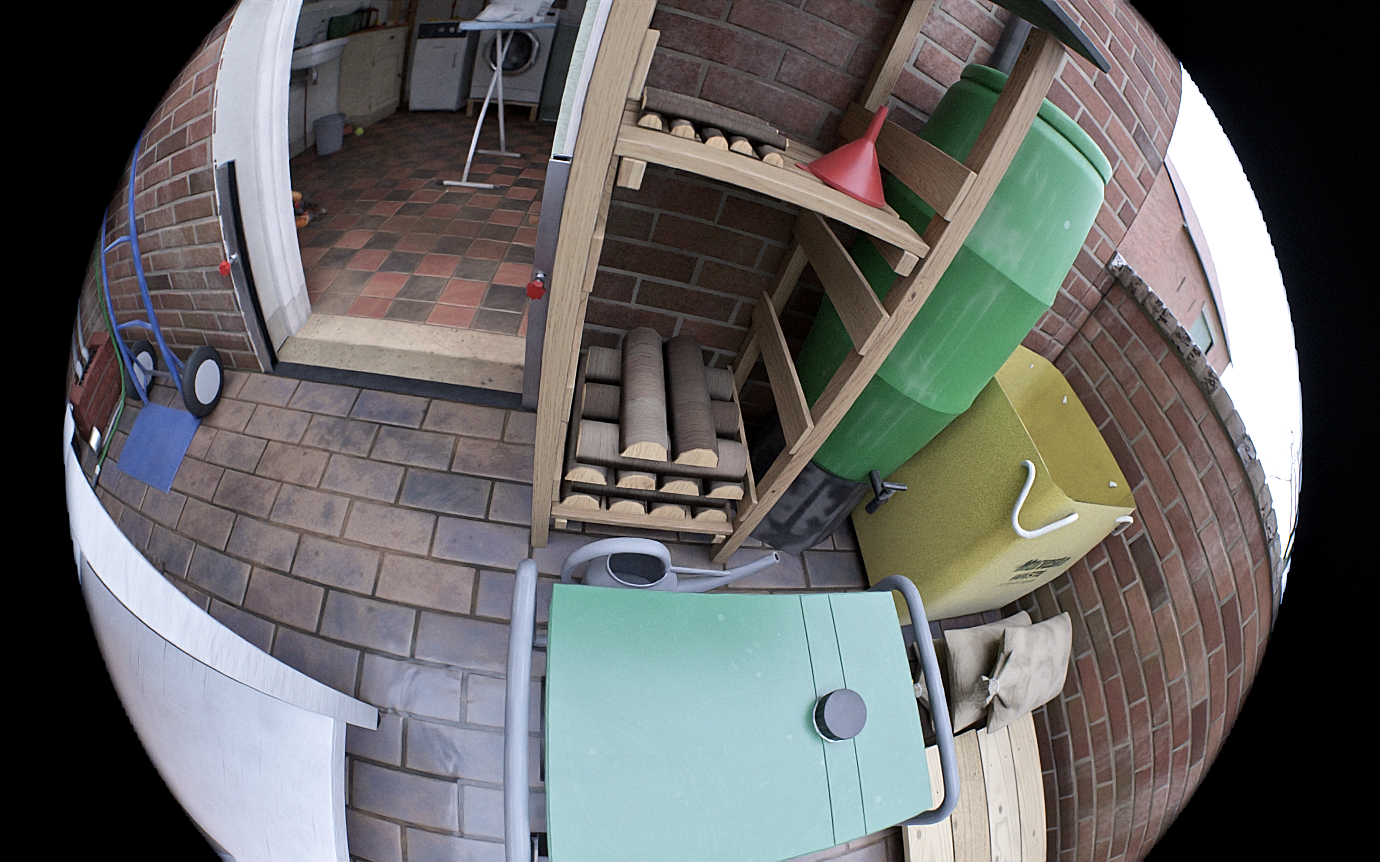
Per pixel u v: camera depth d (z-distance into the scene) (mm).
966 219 422
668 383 886
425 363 1164
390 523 860
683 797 382
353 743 552
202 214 525
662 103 423
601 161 376
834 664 530
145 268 511
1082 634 871
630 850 329
